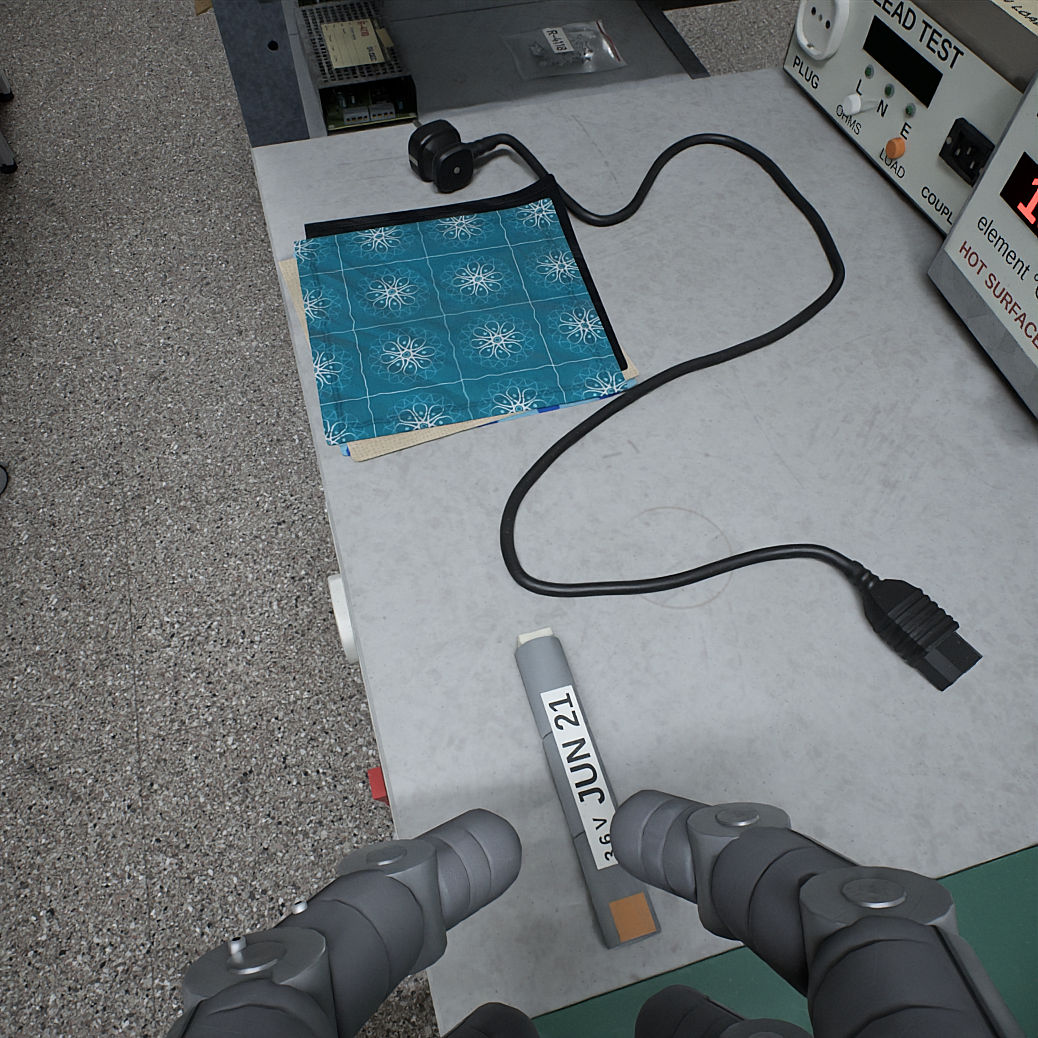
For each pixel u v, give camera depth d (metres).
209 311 1.713
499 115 0.634
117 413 1.567
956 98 0.514
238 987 0.118
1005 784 0.369
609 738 0.378
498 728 0.380
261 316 1.707
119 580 1.379
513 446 0.466
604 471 0.458
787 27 2.336
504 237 0.553
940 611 0.392
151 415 1.566
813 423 0.478
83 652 1.311
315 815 1.183
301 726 1.252
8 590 1.367
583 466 0.459
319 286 0.526
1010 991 0.324
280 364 1.638
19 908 1.115
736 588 0.420
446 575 0.422
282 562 1.401
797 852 0.141
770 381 0.494
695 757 0.374
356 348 0.498
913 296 0.535
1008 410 0.485
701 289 0.536
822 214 0.577
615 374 0.489
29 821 1.174
